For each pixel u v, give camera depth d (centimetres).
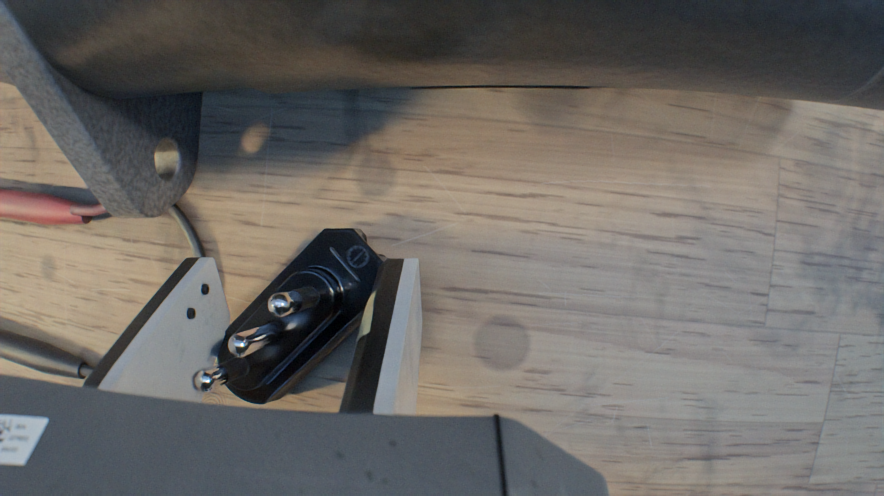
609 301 13.8
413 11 7.6
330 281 12.9
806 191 13.1
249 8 7.5
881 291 12.8
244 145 14.8
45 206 14.7
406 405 10.2
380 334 10.2
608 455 13.8
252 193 14.8
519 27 7.8
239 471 6.0
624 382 13.7
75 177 15.6
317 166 14.6
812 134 13.1
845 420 12.9
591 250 13.8
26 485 5.4
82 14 7.7
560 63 8.7
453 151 14.2
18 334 15.5
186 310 11.6
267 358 13.0
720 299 13.4
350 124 14.5
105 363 9.0
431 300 14.3
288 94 14.7
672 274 13.6
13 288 16.0
